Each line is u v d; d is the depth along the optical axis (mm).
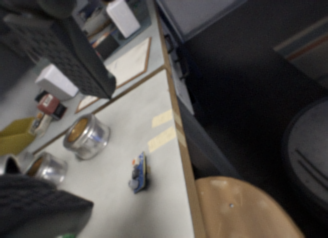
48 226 58
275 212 339
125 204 206
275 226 328
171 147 217
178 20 2253
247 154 1090
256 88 1333
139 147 250
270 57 1428
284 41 1442
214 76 1673
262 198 364
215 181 440
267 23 1690
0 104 677
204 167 465
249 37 1718
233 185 411
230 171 695
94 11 1569
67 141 296
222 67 1684
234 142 1182
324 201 593
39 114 541
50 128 517
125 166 243
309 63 1201
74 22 69
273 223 332
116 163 258
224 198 406
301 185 642
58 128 478
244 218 362
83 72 82
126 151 261
